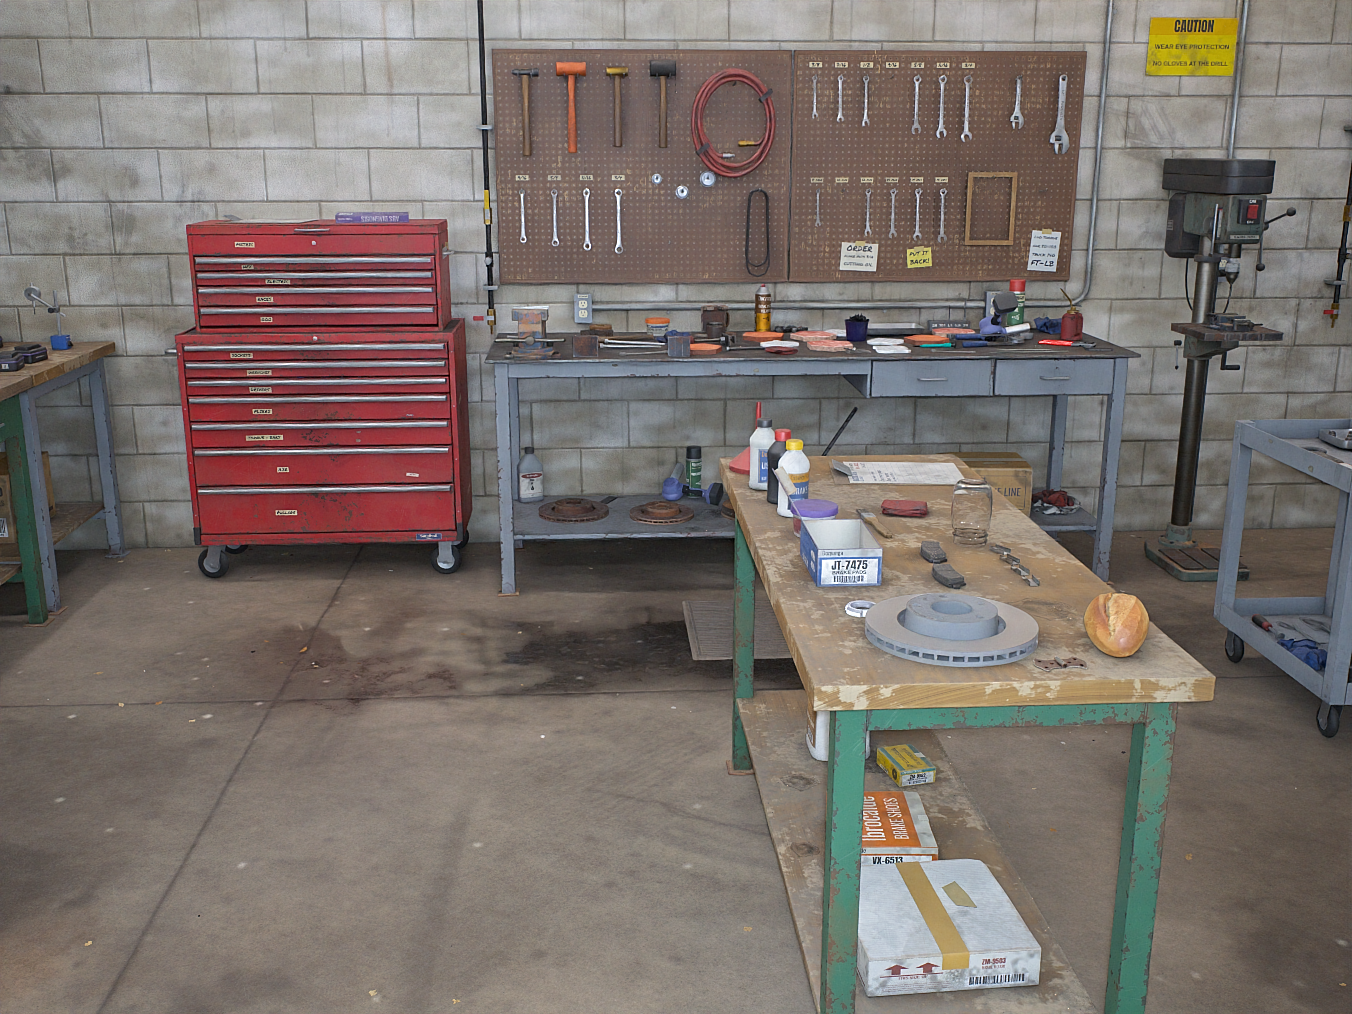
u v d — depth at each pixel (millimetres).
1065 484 5790
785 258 5432
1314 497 5877
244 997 2660
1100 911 2959
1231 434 5775
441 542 5223
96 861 3165
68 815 3382
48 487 5251
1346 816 3378
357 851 3210
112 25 5068
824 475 3267
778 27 5215
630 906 2978
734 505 3095
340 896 3018
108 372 5412
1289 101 5413
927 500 3037
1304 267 5599
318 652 4467
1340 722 3928
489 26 5151
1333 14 5332
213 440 5017
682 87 5230
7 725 3905
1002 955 2315
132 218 5259
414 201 5310
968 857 2761
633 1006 2633
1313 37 5350
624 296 5458
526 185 5293
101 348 5206
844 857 2110
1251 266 5585
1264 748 3758
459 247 5365
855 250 5440
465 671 4306
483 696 4111
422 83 5191
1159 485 5821
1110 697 2031
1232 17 5311
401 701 4074
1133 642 2085
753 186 5348
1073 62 5296
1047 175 5408
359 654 4450
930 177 5381
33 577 4668
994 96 5312
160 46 5098
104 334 5371
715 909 2967
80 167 5196
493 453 5599
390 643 4548
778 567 2556
